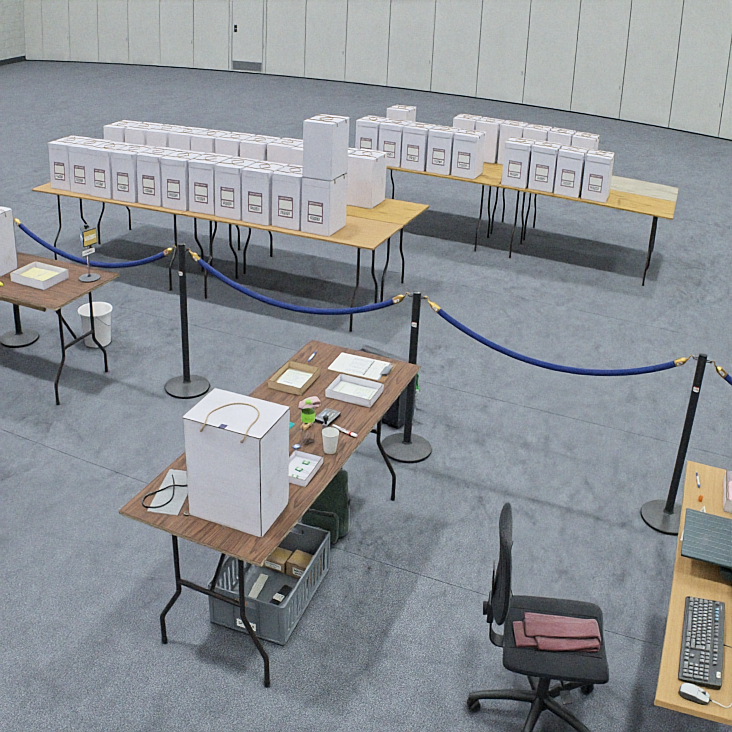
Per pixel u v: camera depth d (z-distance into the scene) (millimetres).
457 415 5809
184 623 3908
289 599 3777
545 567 4405
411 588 4223
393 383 4472
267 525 3308
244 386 6030
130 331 6760
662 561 4467
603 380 6389
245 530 3294
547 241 9394
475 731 3422
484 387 6194
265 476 3203
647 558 4489
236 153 7821
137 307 7198
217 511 3312
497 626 3998
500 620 3074
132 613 3939
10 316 6925
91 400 5736
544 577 4332
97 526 4513
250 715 3444
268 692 3566
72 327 6780
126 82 18898
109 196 7474
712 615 2973
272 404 3322
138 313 7085
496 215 10190
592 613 3390
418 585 4246
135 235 8918
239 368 6274
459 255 8783
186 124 14423
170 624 3894
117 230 9054
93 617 3890
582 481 5147
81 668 3594
